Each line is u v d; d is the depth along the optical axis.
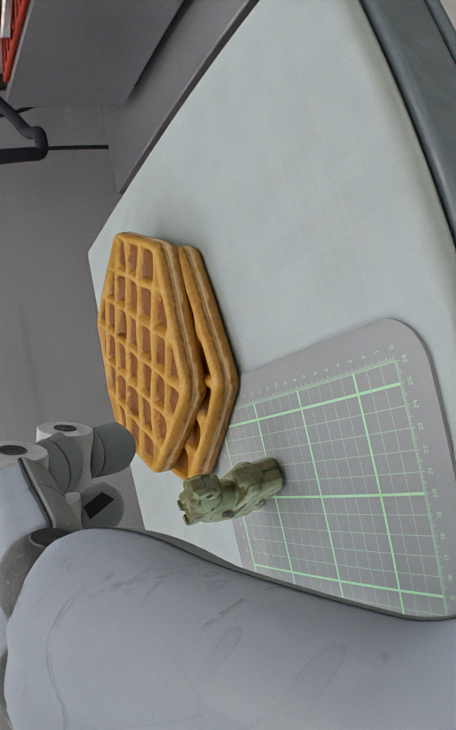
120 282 0.463
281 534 0.357
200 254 0.400
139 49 0.605
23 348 0.828
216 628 0.093
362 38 0.235
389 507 0.264
